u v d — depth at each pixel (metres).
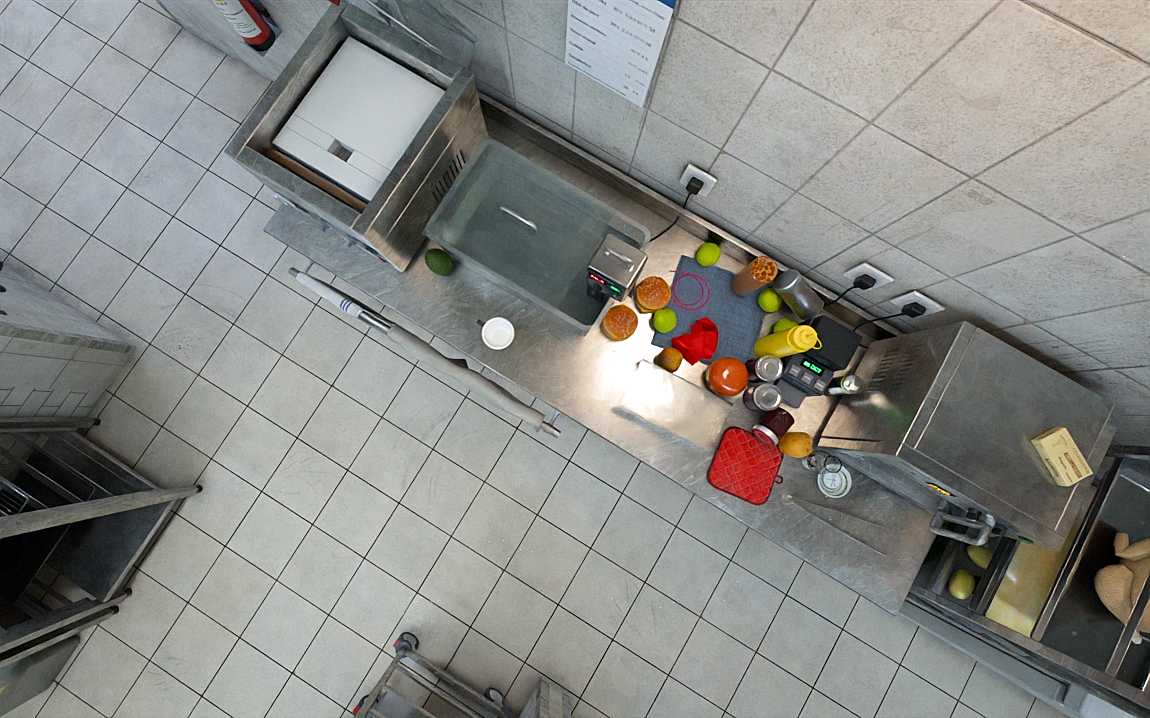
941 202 0.873
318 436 2.226
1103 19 0.536
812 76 0.790
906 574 1.294
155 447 2.220
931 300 1.114
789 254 1.291
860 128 0.828
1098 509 1.103
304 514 2.185
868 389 1.232
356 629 2.127
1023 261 0.891
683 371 1.358
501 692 2.097
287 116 1.182
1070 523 0.990
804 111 0.859
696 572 2.156
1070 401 1.019
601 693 2.096
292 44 1.868
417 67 1.175
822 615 2.135
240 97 2.424
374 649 2.117
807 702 2.092
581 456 2.216
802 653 2.116
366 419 2.235
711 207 1.293
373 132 1.176
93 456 2.067
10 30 2.467
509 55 1.182
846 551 1.301
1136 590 1.056
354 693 2.096
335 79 1.193
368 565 2.159
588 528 2.178
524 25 1.057
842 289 1.302
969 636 1.676
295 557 2.163
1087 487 0.998
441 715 2.086
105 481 2.055
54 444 2.073
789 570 2.157
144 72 2.440
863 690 2.098
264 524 2.179
